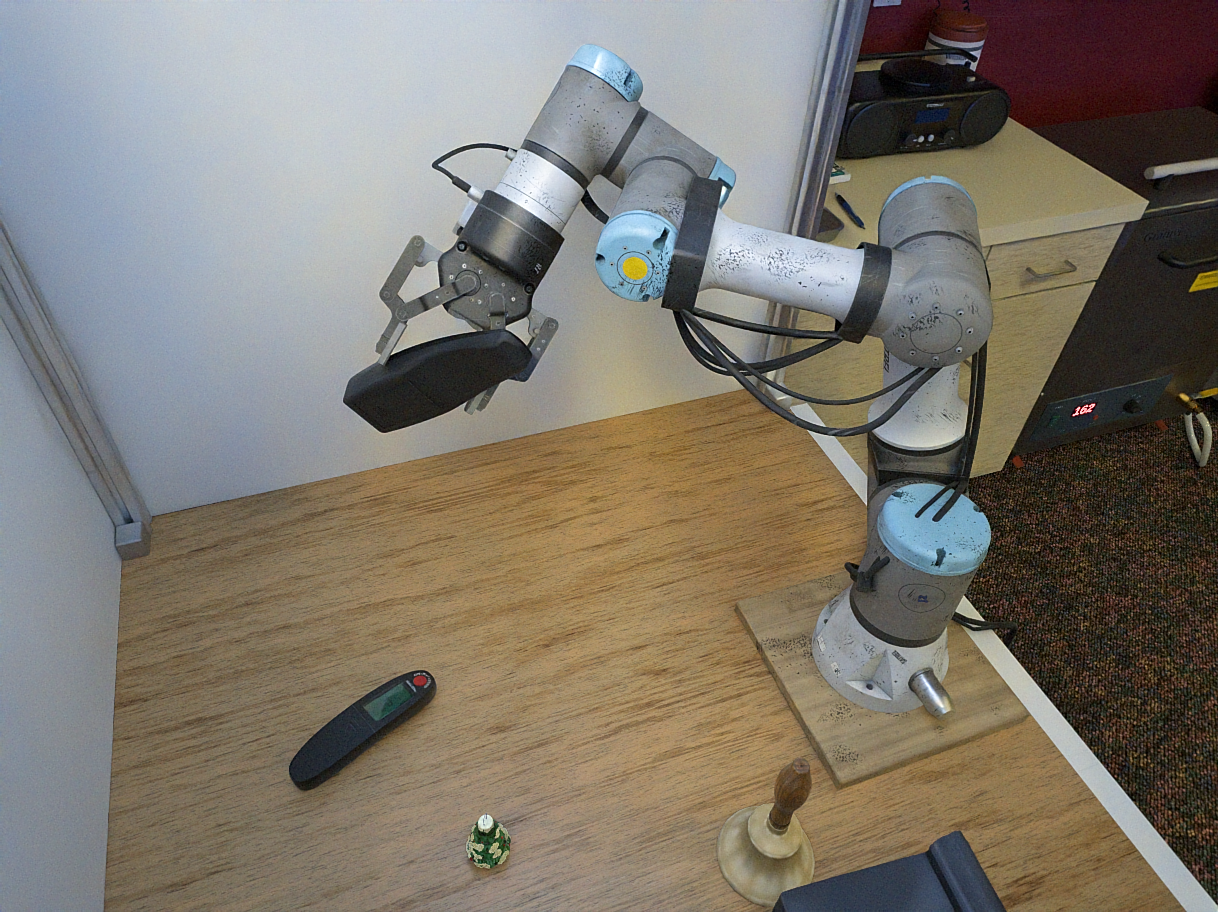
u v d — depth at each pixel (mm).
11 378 736
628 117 664
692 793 762
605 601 911
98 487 891
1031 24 2069
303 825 731
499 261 663
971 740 803
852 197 1644
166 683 825
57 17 640
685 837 734
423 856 715
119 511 922
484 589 918
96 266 771
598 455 1075
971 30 1838
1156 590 2062
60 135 692
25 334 761
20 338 760
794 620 882
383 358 686
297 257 830
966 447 719
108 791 743
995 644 891
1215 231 1879
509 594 914
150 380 864
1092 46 2173
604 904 693
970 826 748
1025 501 2267
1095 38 2160
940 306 576
